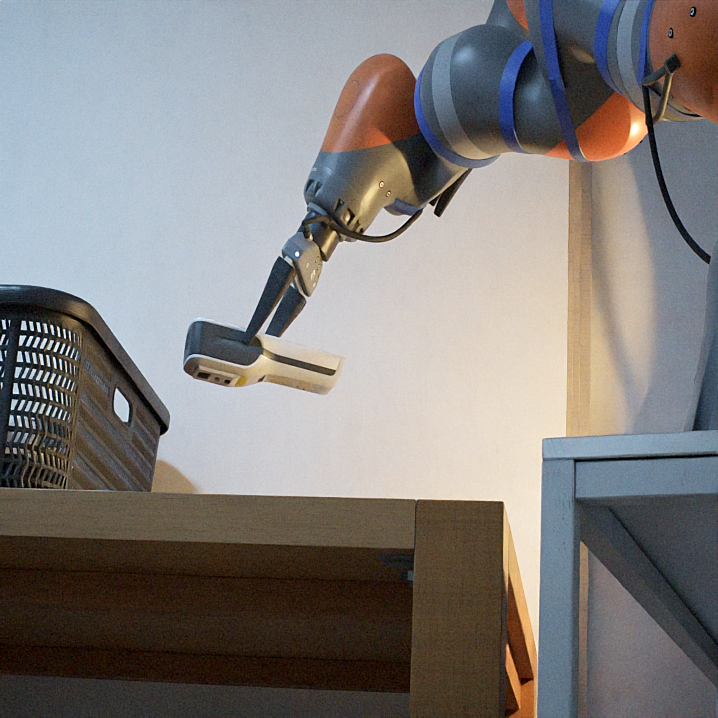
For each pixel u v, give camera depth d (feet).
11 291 6.938
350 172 7.559
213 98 9.247
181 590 6.054
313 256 7.571
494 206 8.890
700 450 4.688
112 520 5.596
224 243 9.055
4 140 9.371
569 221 8.953
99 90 9.354
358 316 8.864
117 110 9.312
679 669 8.503
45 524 5.626
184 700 8.554
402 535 5.451
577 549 4.808
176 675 7.824
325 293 8.916
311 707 8.457
